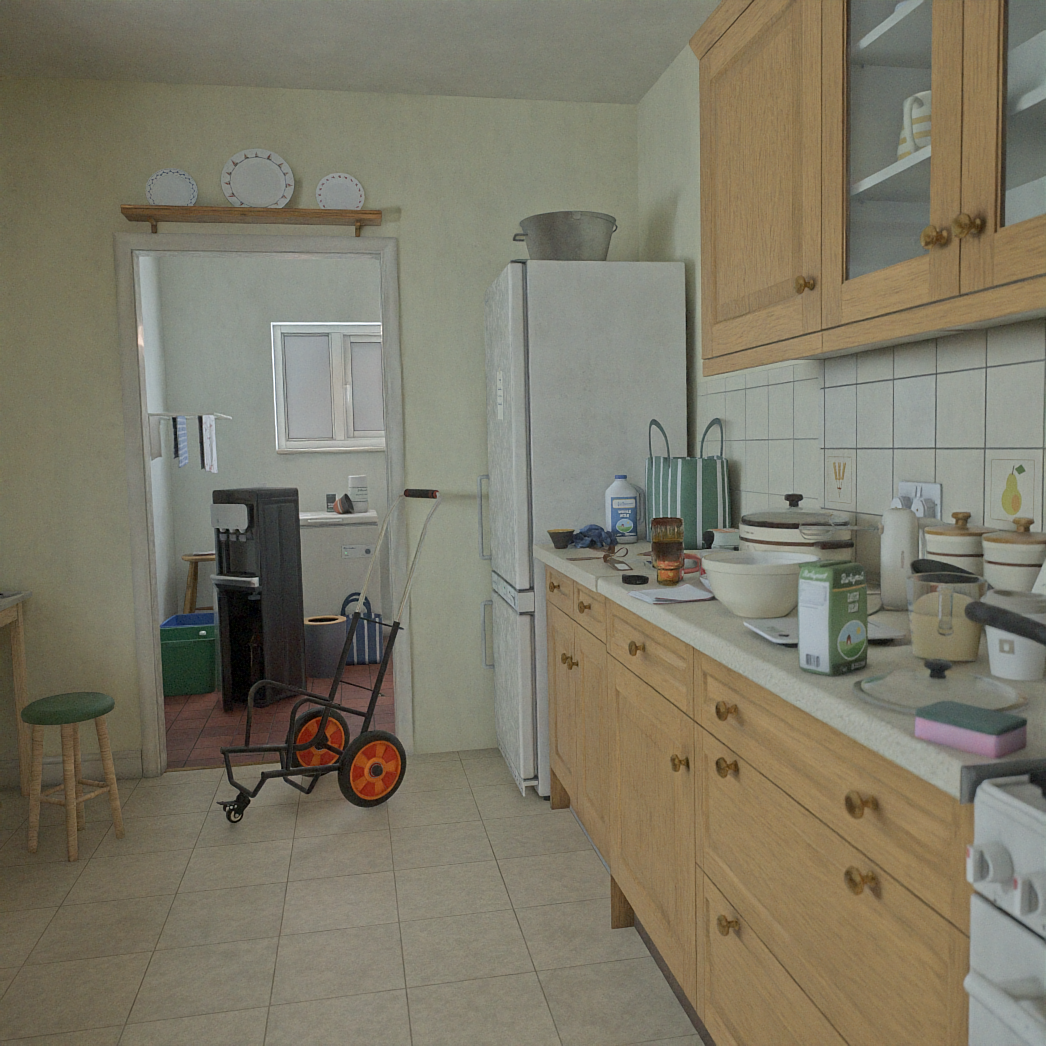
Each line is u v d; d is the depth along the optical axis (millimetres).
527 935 2360
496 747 3835
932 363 1908
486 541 3765
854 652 1313
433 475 3706
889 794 1111
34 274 3383
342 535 5483
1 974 2239
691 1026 1978
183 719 4345
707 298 2257
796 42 1783
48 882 2716
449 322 3674
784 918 1398
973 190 1295
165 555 5574
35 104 3343
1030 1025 774
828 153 1674
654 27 3057
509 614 3300
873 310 1551
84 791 3445
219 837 3005
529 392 3105
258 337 5873
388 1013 2048
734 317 2122
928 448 1939
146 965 2263
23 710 2876
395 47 3163
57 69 3278
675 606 1873
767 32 1909
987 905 908
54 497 3450
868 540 2170
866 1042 1171
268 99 3489
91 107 3378
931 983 1036
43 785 3501
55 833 3068
